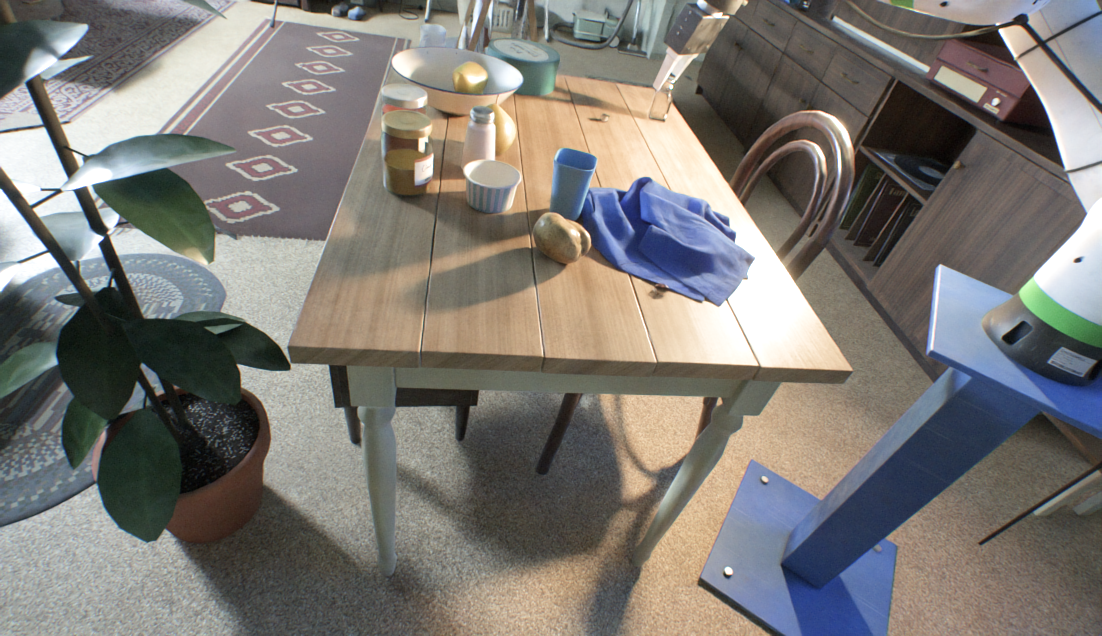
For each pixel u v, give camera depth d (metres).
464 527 1.226
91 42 2.749
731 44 3.417
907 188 2.033
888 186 2.247
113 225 0.746
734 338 0.721
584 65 3.989
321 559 1.120
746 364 0.686
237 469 0.974
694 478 0.966
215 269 1.698
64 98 2.293
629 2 4.195
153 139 0.638
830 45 2.483
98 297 0.758
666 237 0.828
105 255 0.769
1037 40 0.703
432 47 1.156
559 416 1.231
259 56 3.013
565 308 0.703
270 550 1.115
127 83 2.506
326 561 1.119
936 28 2.111
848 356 1.955
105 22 2.970
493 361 0.627
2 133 2.035
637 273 0.788
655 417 1.573
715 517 1.362
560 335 0.663
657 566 1.240
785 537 1.337
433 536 1.198
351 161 2.335
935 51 2.111
